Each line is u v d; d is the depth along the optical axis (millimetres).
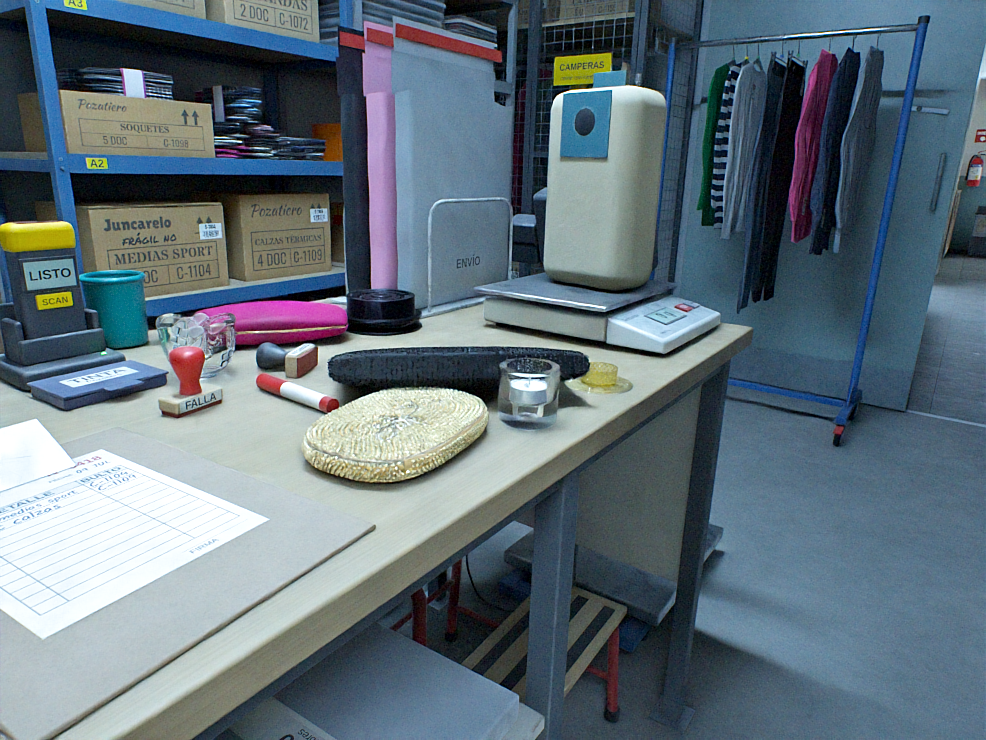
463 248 1184
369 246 1181
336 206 2621
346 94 1102
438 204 1089
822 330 3211
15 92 1914
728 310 3452
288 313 912
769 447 2661
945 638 1581
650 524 1263
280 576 402
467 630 1561
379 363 665
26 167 1715
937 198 2836
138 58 2167
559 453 602
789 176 2848
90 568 404
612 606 1261
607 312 974
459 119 1109
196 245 2006
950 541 2006
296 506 485
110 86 1745
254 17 2021
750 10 3095
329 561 426
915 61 2435
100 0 1633
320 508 483
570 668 1101
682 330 960
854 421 2972
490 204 1225
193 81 2328
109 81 1766
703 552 1224
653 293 1057
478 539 571
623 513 1293
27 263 718
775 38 2684
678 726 1303
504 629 1190
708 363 934
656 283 1129
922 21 2396
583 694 1381
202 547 430
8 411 659
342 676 769
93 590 384
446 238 1139
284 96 2594
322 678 765
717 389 1119
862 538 2009
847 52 2476
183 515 467
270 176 2641
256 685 354
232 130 2046
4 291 1976
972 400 3301
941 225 2849
